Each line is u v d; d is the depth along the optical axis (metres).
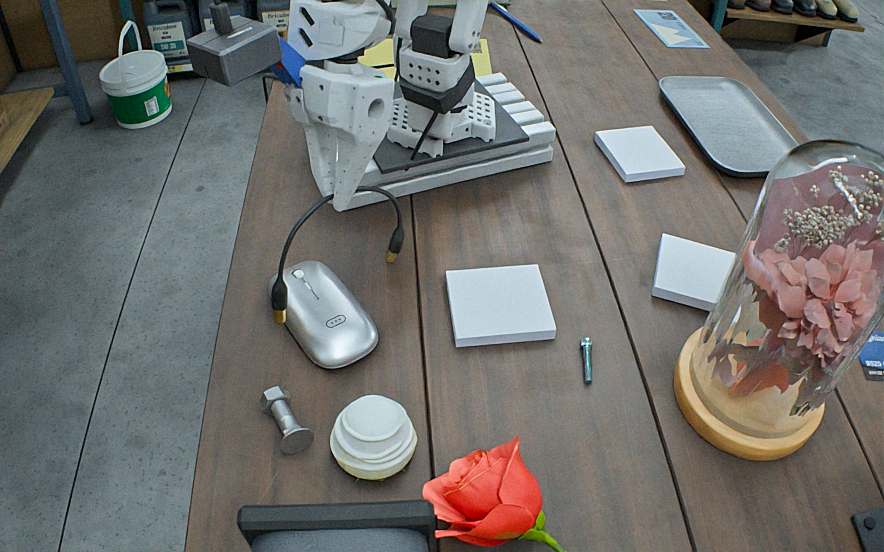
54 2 2.123
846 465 0.413
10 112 2.227
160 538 1.315
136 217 2.067
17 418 1.513
